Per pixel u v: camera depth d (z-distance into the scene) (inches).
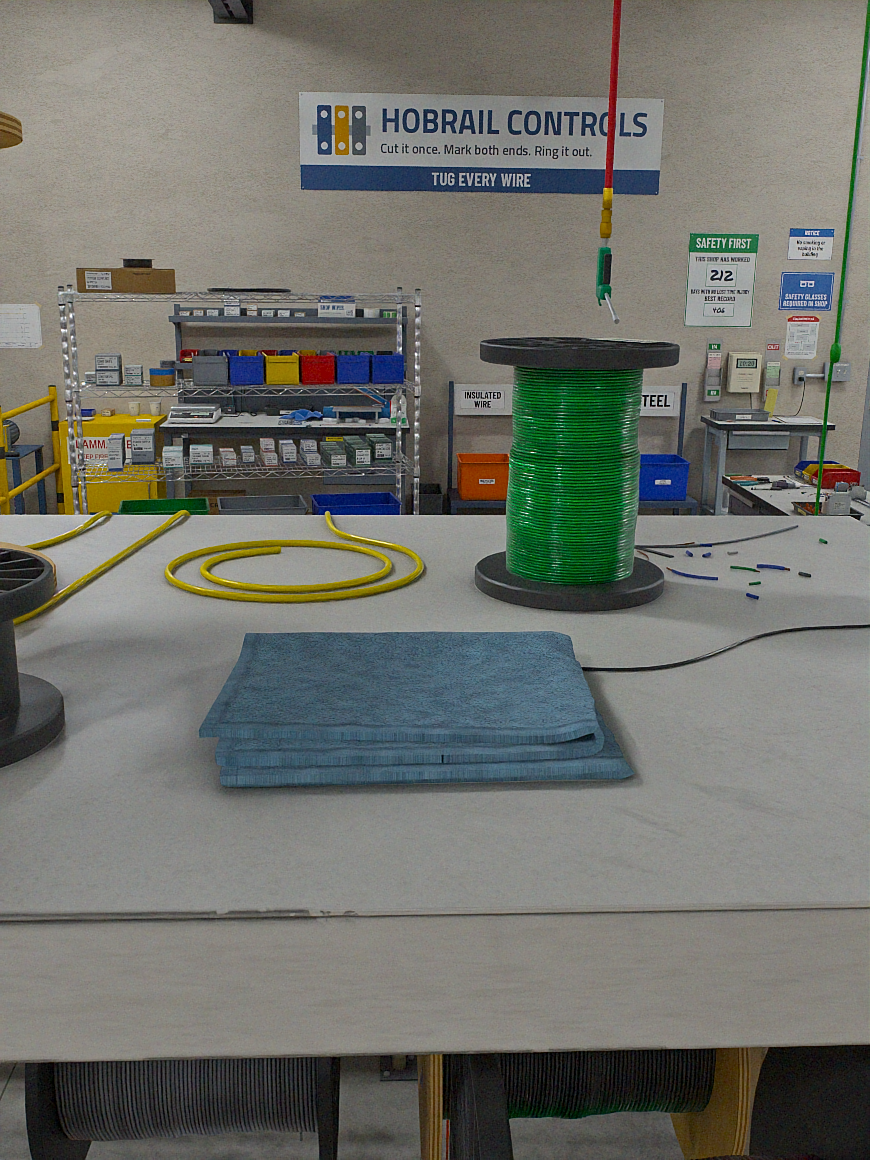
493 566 33.94
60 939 16.64
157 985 16.92
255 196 284.37
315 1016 17.19
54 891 17.00
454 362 297.53
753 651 28.17
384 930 16.85
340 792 20.34
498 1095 18.67
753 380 298.87
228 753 20.75
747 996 17.45
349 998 17.13
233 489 303.70
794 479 214.20
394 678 24.19
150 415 292.82
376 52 276.87
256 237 286.98
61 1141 44.32
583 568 31.94
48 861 17.86
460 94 280.29
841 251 294.58
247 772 20.34
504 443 303.81
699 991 17.39
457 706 22.68
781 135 286.32
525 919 16.91
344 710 22.41
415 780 20.69
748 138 286.14
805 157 287.99
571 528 31.56
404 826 19.12
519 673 24.51
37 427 296.97
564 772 20.72
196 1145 96.61
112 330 291.36
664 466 287.75
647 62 280.32
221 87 277.34
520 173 285.69
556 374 30.67
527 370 31.24
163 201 283.67
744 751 22.27
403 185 285.15
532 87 280.63
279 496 213.93
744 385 299.11
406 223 287.76
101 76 275.43
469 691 23.50
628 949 17.13
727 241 292.47
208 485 303.10
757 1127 24.88
